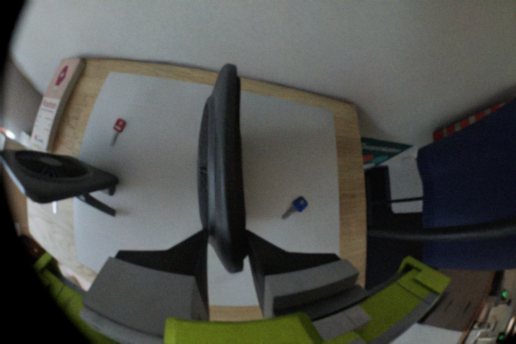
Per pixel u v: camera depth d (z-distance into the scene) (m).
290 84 0.356
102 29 0.138
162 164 0.202
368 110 0.458
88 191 0.080
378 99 0.402
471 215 0.261
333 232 0.267
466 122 0.429
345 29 0.224
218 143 0.091
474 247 0.214
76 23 0.087
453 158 0.363
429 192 0.425
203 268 0.056
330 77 0.333
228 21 0.206
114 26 0.148
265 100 0.313
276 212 0.247
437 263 0.302
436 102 0.396
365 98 0.401
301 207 0.263
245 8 0.190
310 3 0.187
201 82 0.275
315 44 0.255
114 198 0.144
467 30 0.167
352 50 0.263
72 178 0.062
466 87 0.310
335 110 0.374
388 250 1.137
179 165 0.214
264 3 0.185
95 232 0.100
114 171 0.158
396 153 0.870
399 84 0.339
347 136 0.361
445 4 0.144
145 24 0.173
